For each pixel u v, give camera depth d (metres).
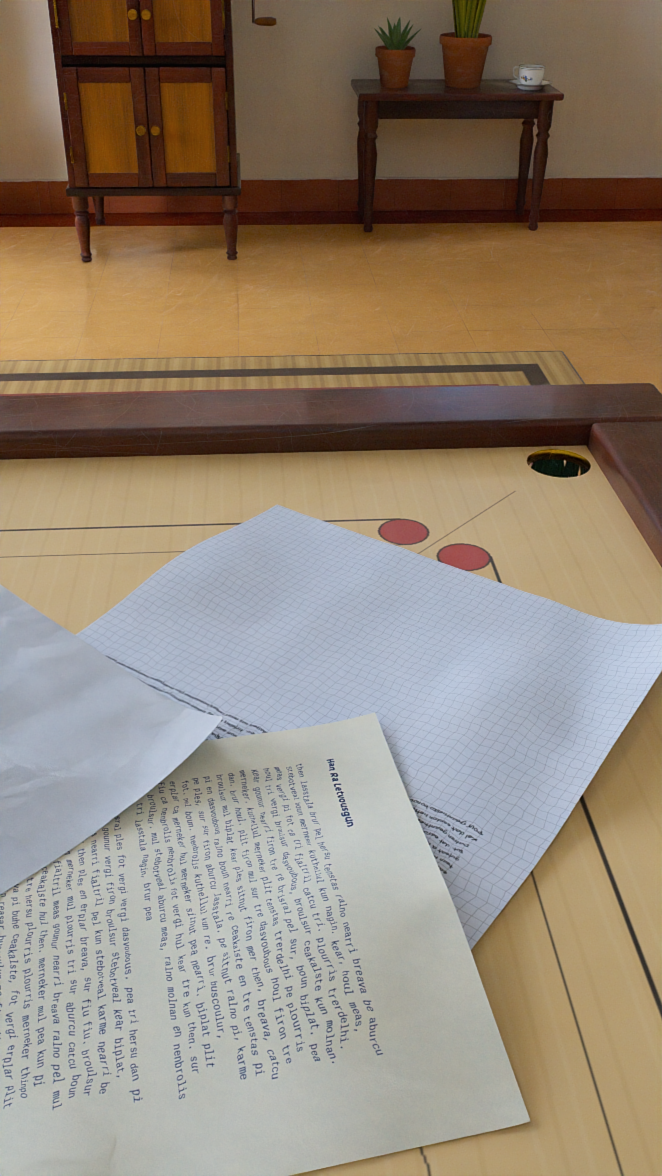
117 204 3.879
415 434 0.777
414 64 3.721
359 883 0.433
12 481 0.735
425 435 0.778
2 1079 0.368
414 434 0.777
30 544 0.667
